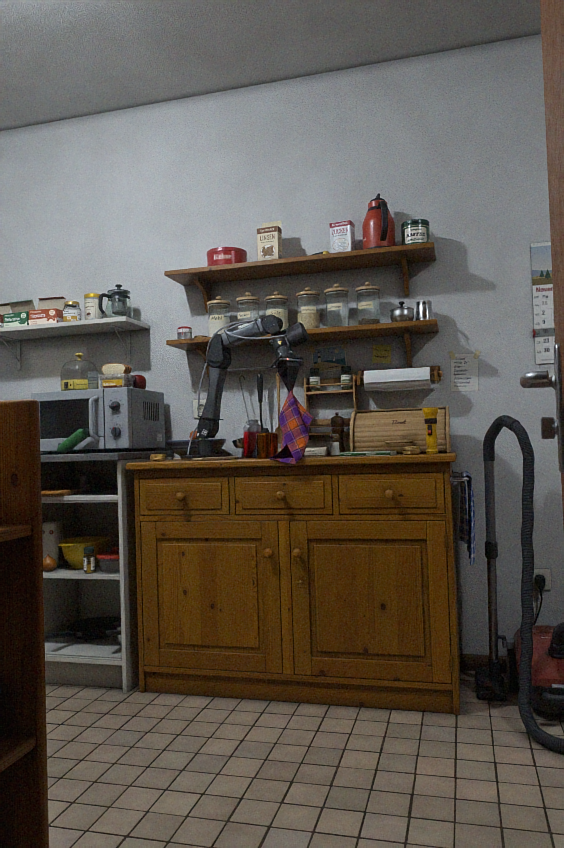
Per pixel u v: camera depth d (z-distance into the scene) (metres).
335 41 2.579
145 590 2.467
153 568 2.460
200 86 2.869
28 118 3.094
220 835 1.542
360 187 2.746
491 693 2.283
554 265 1.135
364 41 2.585
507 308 2.586
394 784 1.746
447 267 2.648
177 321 2.948
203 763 1.896
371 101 2.741
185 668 2.421
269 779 1.795
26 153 3.168
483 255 2.613
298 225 2.812
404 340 2.687
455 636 2.176
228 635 2.381
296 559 2.320
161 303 2.970
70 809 1.676
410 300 2.684
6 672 1.109
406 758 1.887
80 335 3.073
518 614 2.554
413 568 2.217
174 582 2.440
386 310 2.708
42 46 2.550
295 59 2.691
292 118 2.828
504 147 2.601
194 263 2.932
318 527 2.302
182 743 2.029
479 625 2.590
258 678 2.360
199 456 2.459
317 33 2.525
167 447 2.948
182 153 2.957
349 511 2.274
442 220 2.657
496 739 1.987
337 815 1.609
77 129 3.098
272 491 2.342
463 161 2.640
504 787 1.713
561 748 1.872
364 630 2.255
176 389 2.943
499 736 2.006
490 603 2.396
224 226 2.898
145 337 2.987
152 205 2.990
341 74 2.776
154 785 1.781
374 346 2.716
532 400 2.556
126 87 2.857
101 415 2.613
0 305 3.065
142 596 2.475
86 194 3.079
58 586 2.890
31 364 3.138
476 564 2.598
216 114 2.918
